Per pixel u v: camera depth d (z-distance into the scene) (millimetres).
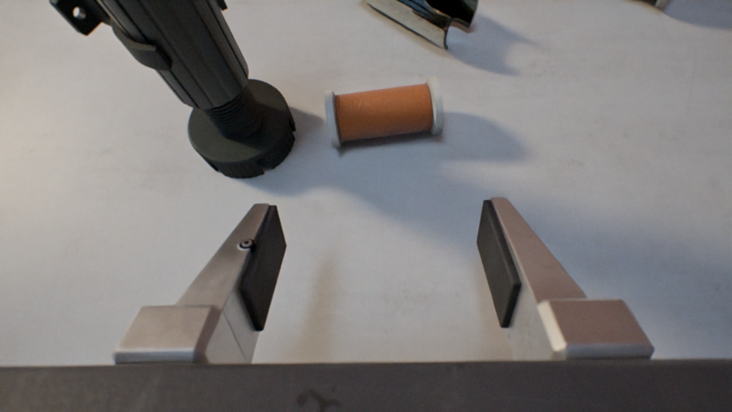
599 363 51
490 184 168
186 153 182
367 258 158
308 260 159
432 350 144
